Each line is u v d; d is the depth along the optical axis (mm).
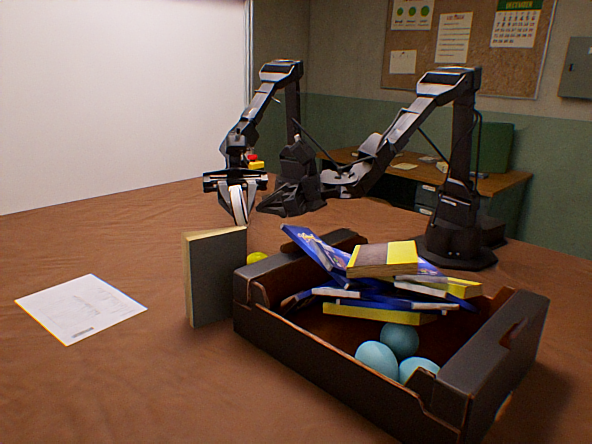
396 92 3119
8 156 1220
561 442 553
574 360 709
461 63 2746
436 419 500
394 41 3029
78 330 740
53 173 1317
